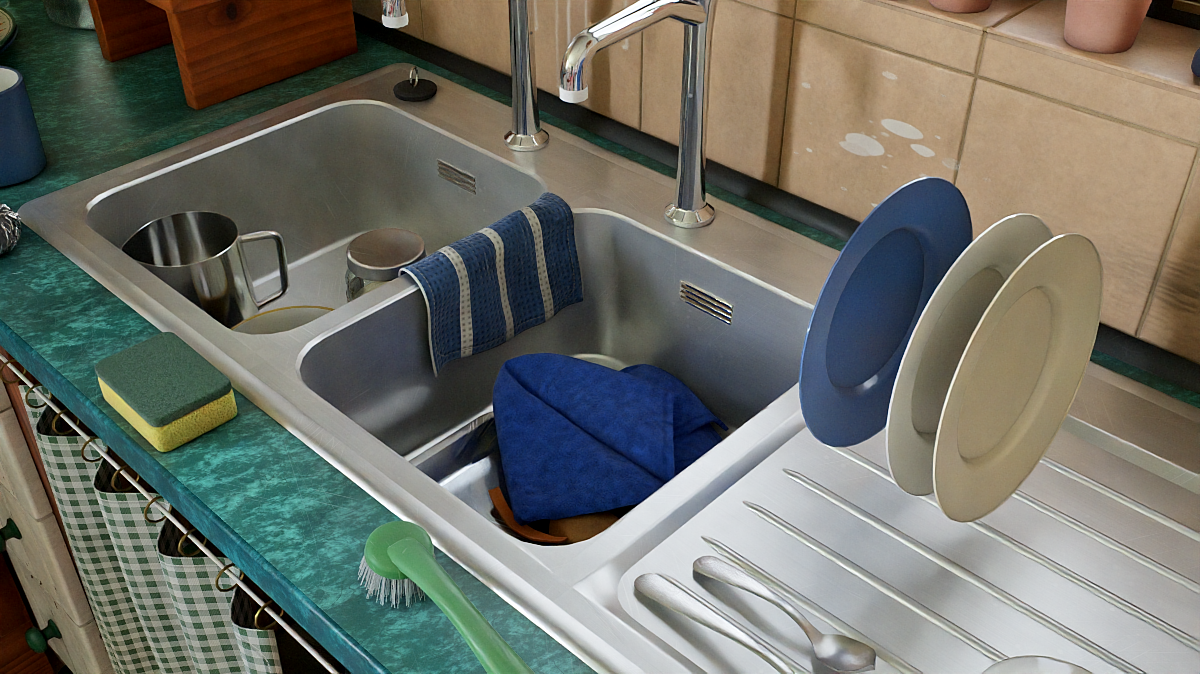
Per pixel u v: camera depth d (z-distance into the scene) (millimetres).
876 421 827
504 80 1327
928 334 695
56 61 1412
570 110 1268
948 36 926
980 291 740
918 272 811
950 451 696
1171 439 850
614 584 751
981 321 652
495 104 1298
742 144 1127
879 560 767
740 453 842
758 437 855
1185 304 885
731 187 1144
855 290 761
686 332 1105
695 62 1004
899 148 1004
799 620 712
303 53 1369
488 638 674
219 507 806
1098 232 909
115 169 1186
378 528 738
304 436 859
